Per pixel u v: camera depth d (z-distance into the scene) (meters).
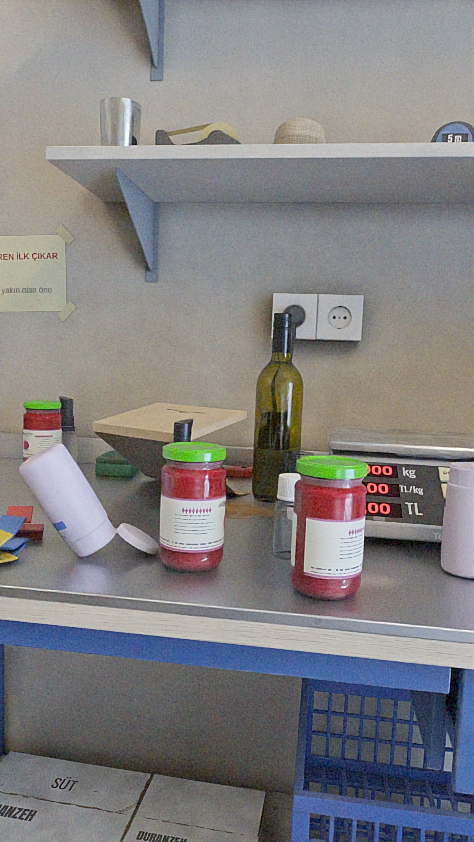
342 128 1.105
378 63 1.086
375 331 1.131
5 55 1.181
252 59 1.116
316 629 0.533
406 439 0.892
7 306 1.230
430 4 1.064
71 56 1.163
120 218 1.180
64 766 1.180
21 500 0.898
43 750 1.317
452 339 1.113
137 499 0.933
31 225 1.207
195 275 1.169
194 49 1.129
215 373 1.182
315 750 1.228
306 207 1.128
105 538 0.651
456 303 1.106
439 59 1.071
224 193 1.087
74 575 0.604
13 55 1.179
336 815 0.757
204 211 1.155
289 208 1.132
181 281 1.174
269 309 1.155
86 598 0.561
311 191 1.052
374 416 1.147
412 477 0.796
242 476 1.132
